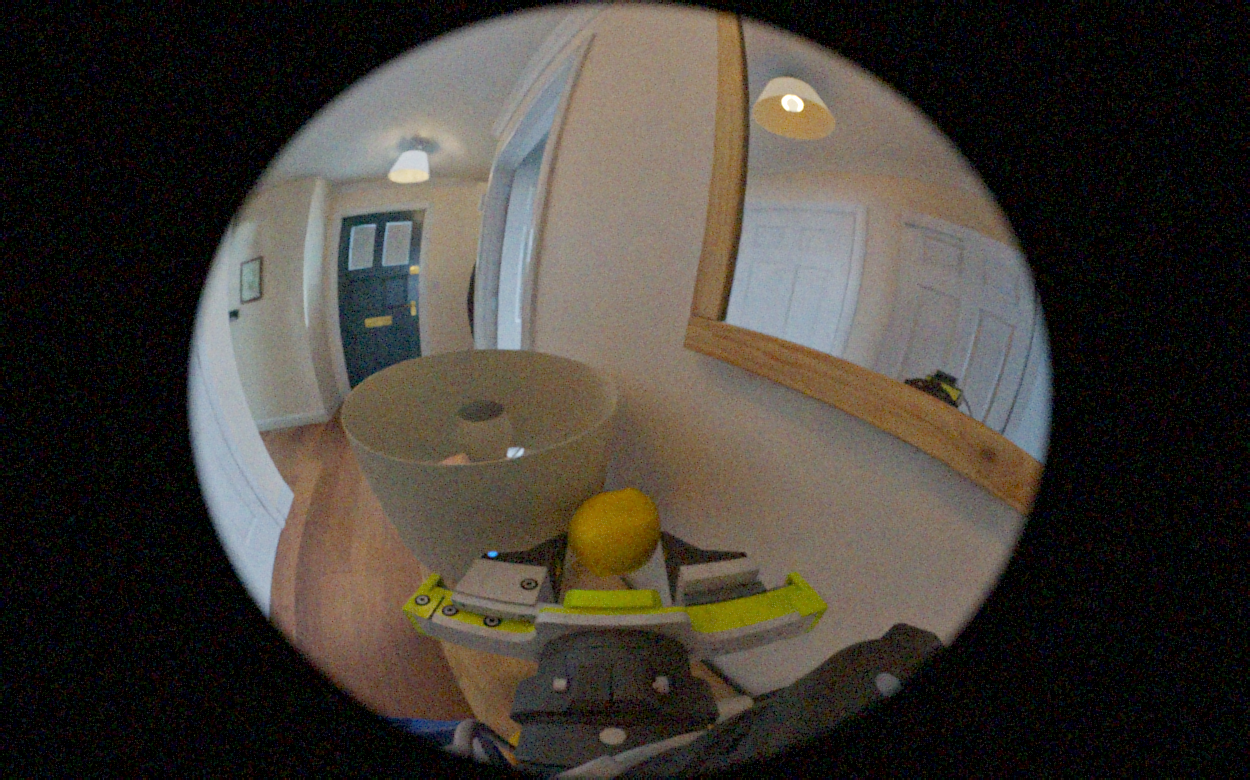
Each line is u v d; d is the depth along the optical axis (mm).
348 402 160
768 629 68
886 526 102
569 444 162
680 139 177
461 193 1879
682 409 245
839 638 105
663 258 234
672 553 129
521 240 1322
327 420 1606
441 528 141
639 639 61
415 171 1130
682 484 256
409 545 169
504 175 1090
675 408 253
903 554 87
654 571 315
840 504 132
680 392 245
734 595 94
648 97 183
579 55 242
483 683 155
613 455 357
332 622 360
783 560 165
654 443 284
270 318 959
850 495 126
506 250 1308
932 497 79
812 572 142
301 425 1421
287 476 907
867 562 108
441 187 1732
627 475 336
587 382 317
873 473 114
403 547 910
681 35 92
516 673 184
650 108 188
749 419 189
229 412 378
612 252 297
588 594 81
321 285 1413
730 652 69
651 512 166
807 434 152
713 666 223
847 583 116
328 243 1312
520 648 67
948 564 56
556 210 414
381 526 968
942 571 58
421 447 302
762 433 181
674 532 274
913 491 91
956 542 57
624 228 272
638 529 151
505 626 75
